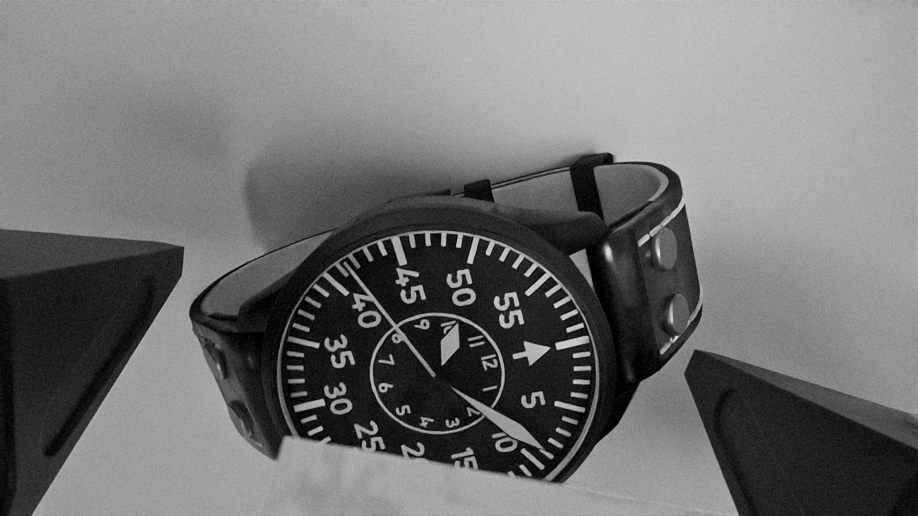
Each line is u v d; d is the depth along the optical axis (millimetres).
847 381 143
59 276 67
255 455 153
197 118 130
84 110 130
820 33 122
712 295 138
